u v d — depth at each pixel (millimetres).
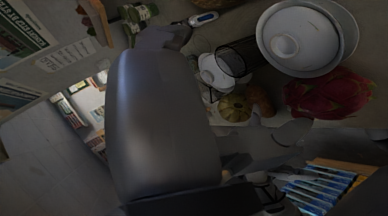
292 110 280
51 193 1506
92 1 403
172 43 104
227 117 437
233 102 440
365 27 154
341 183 1099
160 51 80
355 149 1127
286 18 156
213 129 3634
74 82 1168
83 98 3849
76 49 780
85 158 3117
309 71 193
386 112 193
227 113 428
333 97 174
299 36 155
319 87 181
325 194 1092
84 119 3809
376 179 183
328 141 1330
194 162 55
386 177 170
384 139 290
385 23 133
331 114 186
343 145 1211
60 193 1642
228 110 427
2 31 391
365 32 158
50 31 545
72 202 1696
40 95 1010
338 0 156
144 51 77
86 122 3815
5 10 332
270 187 314
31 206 1120
